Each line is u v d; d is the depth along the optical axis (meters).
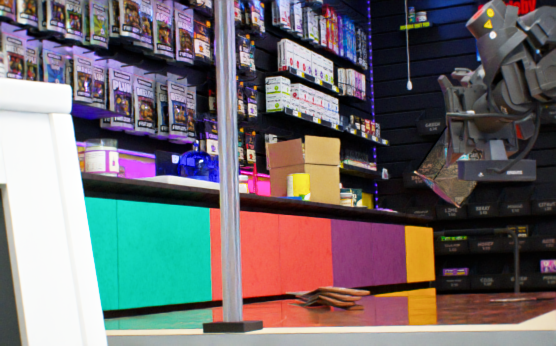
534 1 4.733
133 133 2.873
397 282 3.655
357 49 4.756
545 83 1.449
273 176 3.383
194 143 2.821
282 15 3.871
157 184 2.120
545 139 4.672
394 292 3.664
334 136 4.488
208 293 2.305
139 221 2.050
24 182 0.559
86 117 2.685
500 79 1.534
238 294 1.289
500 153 1.555
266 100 3.794
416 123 4.762
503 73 1.488
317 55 4.138
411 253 3.846
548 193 4.646
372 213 3.452
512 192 4.714
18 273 0.539
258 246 2.572
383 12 5.043
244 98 3.570
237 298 1.280
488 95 1.509
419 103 4.933
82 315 0.549
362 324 1.311
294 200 2.804
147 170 3.032
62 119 0.585
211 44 3.364
